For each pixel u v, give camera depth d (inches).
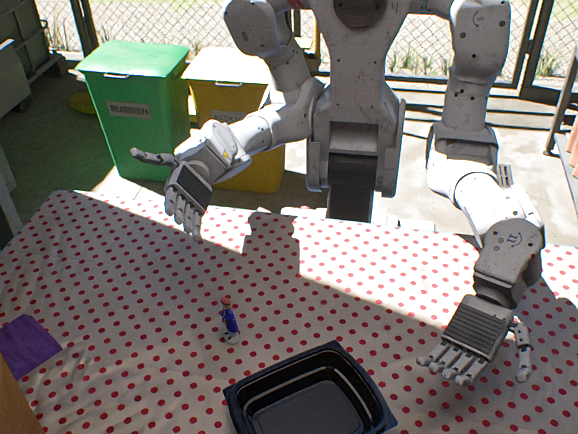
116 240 48.26
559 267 44.45
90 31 142.15
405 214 100.32
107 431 34.81
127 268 45.64
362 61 46.81
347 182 55.58
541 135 118.79
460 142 46.03
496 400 35.73
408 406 35.57
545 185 105.66
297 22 130.40
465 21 41.82
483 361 33.43
